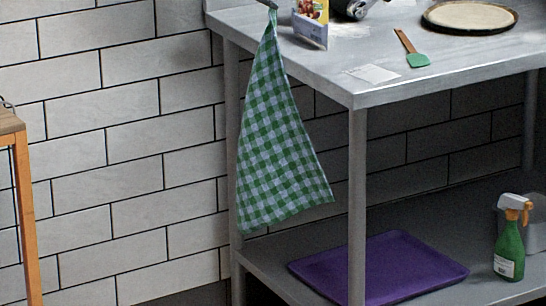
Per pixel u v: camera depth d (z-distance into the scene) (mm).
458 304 3289
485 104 3967
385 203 3905
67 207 3388
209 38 3430
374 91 2845
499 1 3401
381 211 3774
